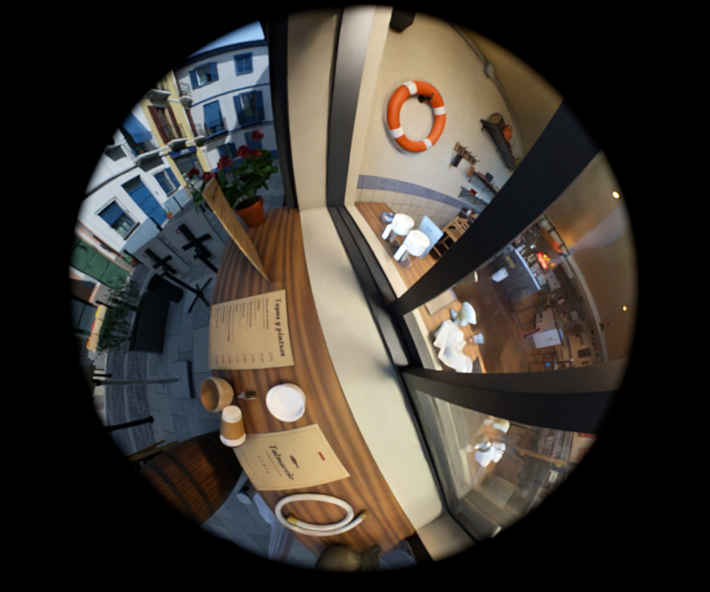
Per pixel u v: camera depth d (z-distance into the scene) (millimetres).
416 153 705
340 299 357
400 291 398
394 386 264
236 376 206
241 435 110
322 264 403
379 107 336
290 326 301
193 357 715
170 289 750
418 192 1160
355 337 315
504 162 585
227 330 250
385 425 208
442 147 621
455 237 1553
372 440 184
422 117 382
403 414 225
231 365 211
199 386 590
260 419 168
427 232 411
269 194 2493
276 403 192
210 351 206
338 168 385
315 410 213
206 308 1038
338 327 321
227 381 190
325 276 384
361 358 292
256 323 280
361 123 237
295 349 277
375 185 998
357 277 394
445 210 1531
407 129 495
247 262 366
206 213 2005
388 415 223
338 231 473
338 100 138
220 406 117
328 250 433
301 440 162
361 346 306
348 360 286
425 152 691
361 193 1051
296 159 310
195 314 952
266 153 270
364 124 242
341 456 153
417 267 461
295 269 380
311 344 290
